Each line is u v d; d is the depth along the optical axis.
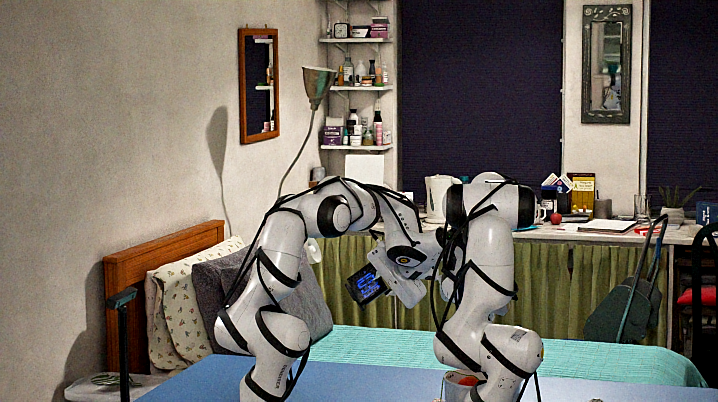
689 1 6.450
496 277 2.810
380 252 3.587
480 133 6.865
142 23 4.905
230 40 5.725
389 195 3.416
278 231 3.030
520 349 2.795
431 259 3.455
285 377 3.020
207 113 5.511
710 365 6.420
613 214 6.668
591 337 5.473
